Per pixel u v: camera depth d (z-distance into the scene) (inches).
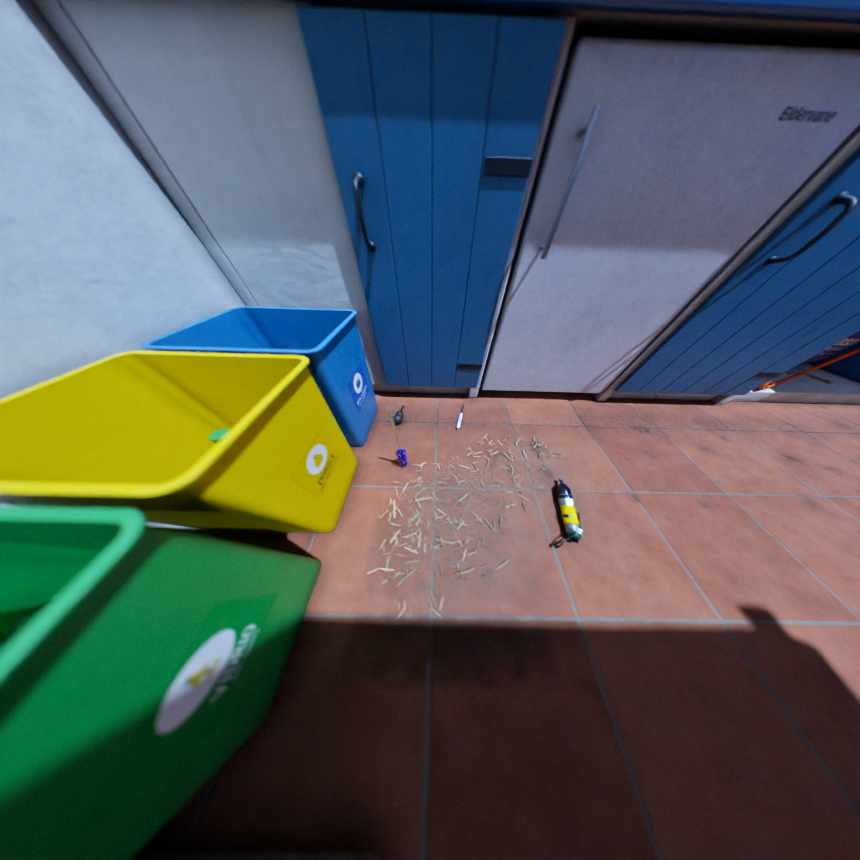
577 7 10.78
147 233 15.85
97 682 5.69
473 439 29.18
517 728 12.44
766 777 11.52
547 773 11.44
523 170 15.16
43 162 11.65
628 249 19.30
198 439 18.23
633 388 32.97
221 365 14.66
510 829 10.35
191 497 8.31
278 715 12.54
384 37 11.47
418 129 13.85
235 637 9.88
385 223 17.64
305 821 10.35
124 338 14.87
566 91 13.04
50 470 11.33
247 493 10.09
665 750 12.04
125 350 14.94
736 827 10.53
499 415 33.05
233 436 8.89
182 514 11.73
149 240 15.97
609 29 12.10
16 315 11.05
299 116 13.87
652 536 20.50
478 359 28.86
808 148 14.60
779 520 21.99
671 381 31.66
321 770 11.33
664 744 12.18
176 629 7.47
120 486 7.12
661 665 14.40
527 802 10.84
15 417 10.39
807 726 12.76
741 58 12.09
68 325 12.61
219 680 9.20
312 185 16.37
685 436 30.73
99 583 5.62
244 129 14.32
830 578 18.35
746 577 18.24
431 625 15.53
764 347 26.72
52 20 11.53
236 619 9.87
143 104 13.59
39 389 11.00
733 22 11.44
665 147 14.66
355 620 15.62
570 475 25.33
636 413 34.32
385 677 13.70
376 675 13.75
